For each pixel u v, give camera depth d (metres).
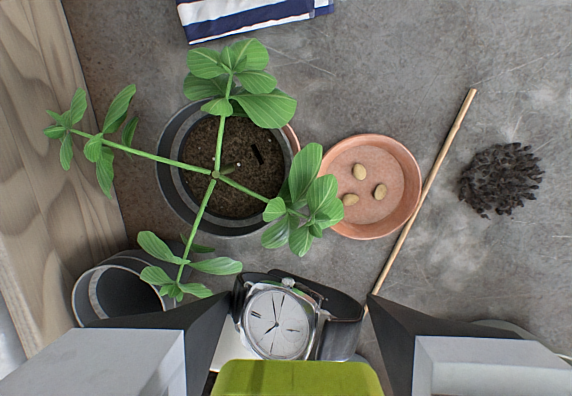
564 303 0.317
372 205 0.303
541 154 0.280
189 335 0.092
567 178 0.284
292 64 0.278
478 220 0.302
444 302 0.329
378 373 0.361
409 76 0.272
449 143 0.279
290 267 0.333
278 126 0.168
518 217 0.297
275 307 0.126
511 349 0.080
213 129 0.222
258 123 0.164
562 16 0.252
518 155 0.278
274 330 0.125
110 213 0.316
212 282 0.347
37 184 0.238
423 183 0.297
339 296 0.167
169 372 0.078
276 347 0.124
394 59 0.270
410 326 0.094
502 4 0.252
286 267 0.334
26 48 0.242
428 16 0.259
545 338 0.330
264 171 0.226
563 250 0.302
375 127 0.287
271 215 0.156
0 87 0.219
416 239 0.312
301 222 0.318
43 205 0.241
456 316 0.332
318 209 0.167
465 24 0.258
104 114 0.306
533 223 0.298
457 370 0.074
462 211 0.301
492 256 0.310
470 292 0.323
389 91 0.277
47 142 0.250
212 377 0.319
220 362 0.273
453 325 0.096
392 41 0.266
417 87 0.274
